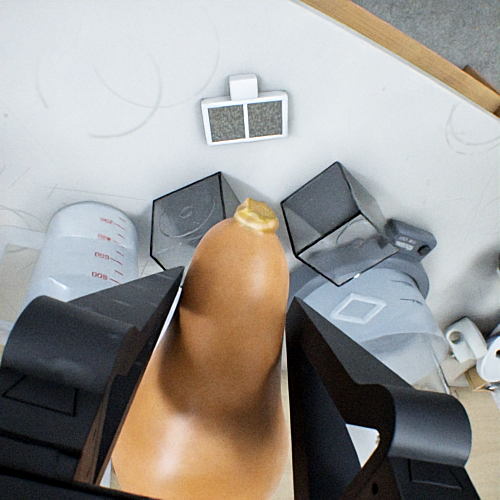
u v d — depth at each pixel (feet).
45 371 0.231
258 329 0.411
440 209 1.600
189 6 0.962
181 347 0.424
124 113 1.154
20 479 0.181
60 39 0.976
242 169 1.354
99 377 0.235
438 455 0.266
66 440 0.203
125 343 0.254
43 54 0.997
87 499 0.184
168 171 1.324
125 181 1.331
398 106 1.238
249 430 0.426
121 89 1.100
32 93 1.068
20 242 1.464
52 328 0.237
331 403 0.412
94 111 1.136
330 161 1.370
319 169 1.390
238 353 0.409
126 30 0.985
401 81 1.175
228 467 0.417
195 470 0.412
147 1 0.941
